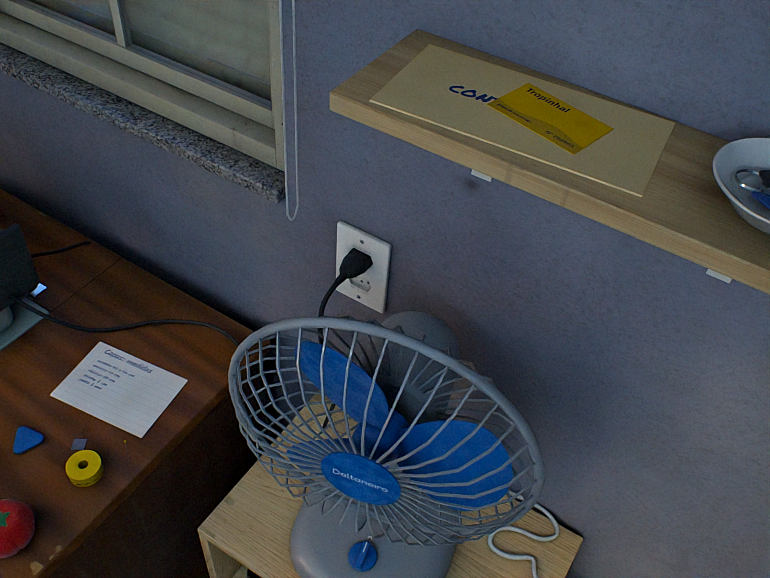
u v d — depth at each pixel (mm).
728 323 687
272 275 1053
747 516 825
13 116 1187
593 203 521
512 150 551
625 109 601
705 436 788
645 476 878
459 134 563
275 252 1015
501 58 650
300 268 1006
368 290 945
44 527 862
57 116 1113
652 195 527
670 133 581
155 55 1006
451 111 581
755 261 485
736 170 533
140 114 1010
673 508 885
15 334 1058
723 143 580
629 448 864
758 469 774
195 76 975
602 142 565
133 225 1184
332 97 595
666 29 560
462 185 763
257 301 1117
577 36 602
